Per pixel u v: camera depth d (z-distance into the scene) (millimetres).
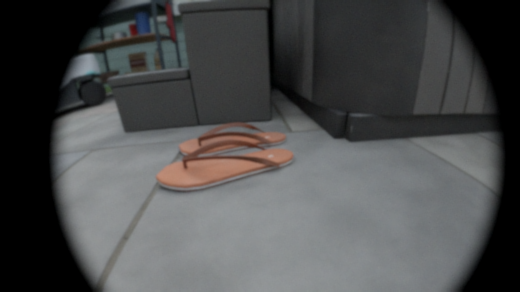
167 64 3219
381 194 305
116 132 659
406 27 381
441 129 523
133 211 283
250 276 192
